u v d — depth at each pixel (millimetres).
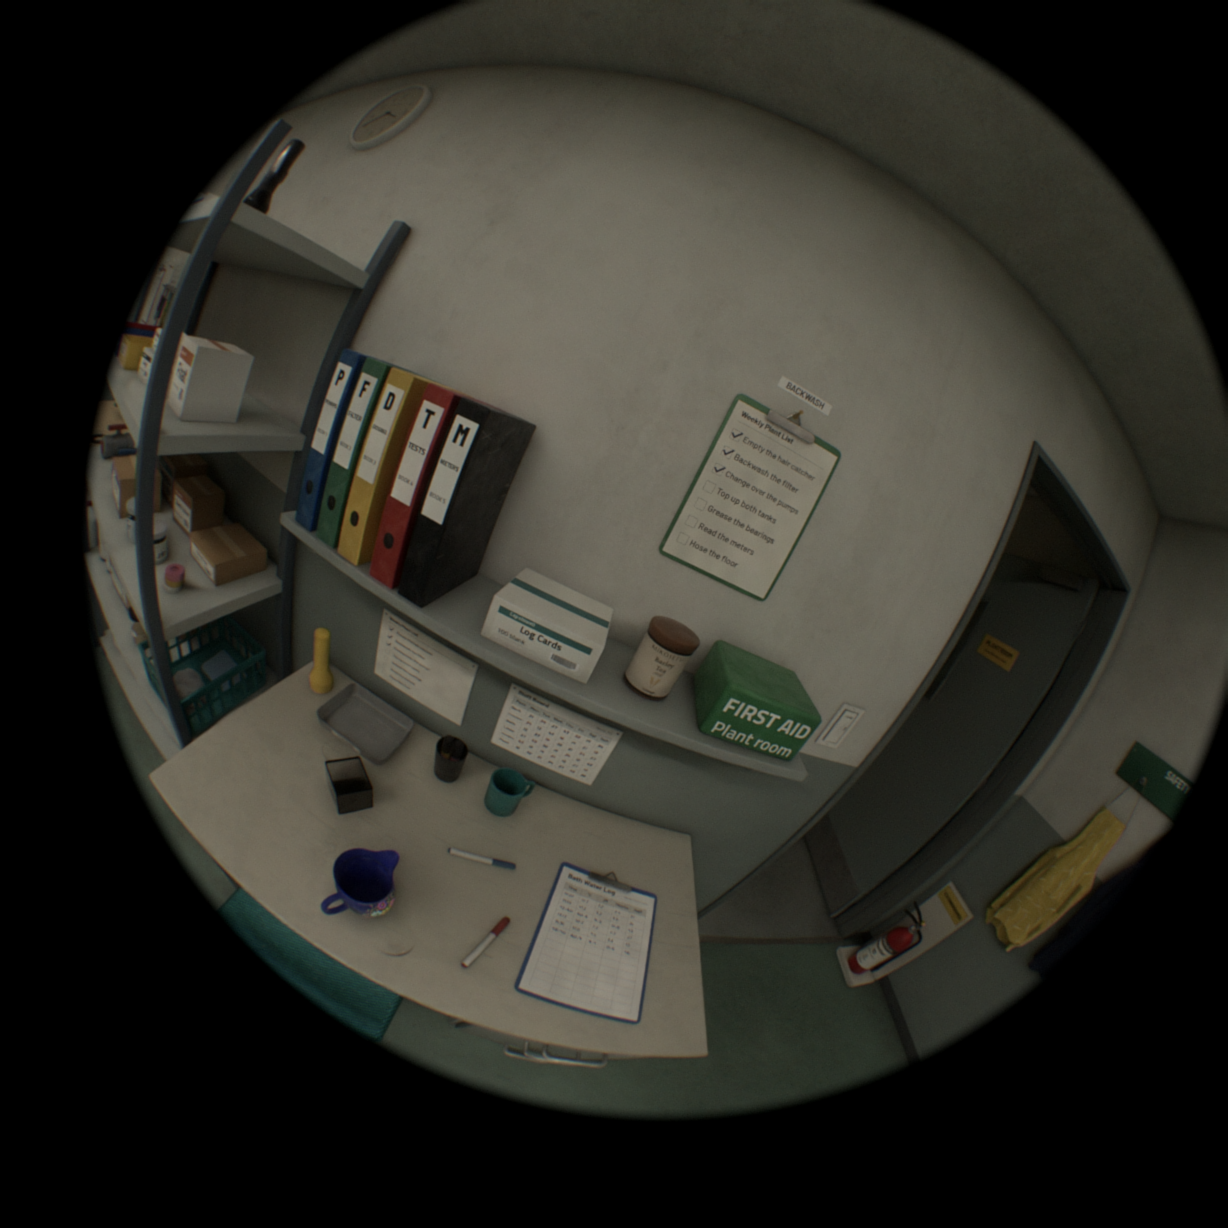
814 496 652
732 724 518
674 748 756
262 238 236
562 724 738
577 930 446
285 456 621
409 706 741
